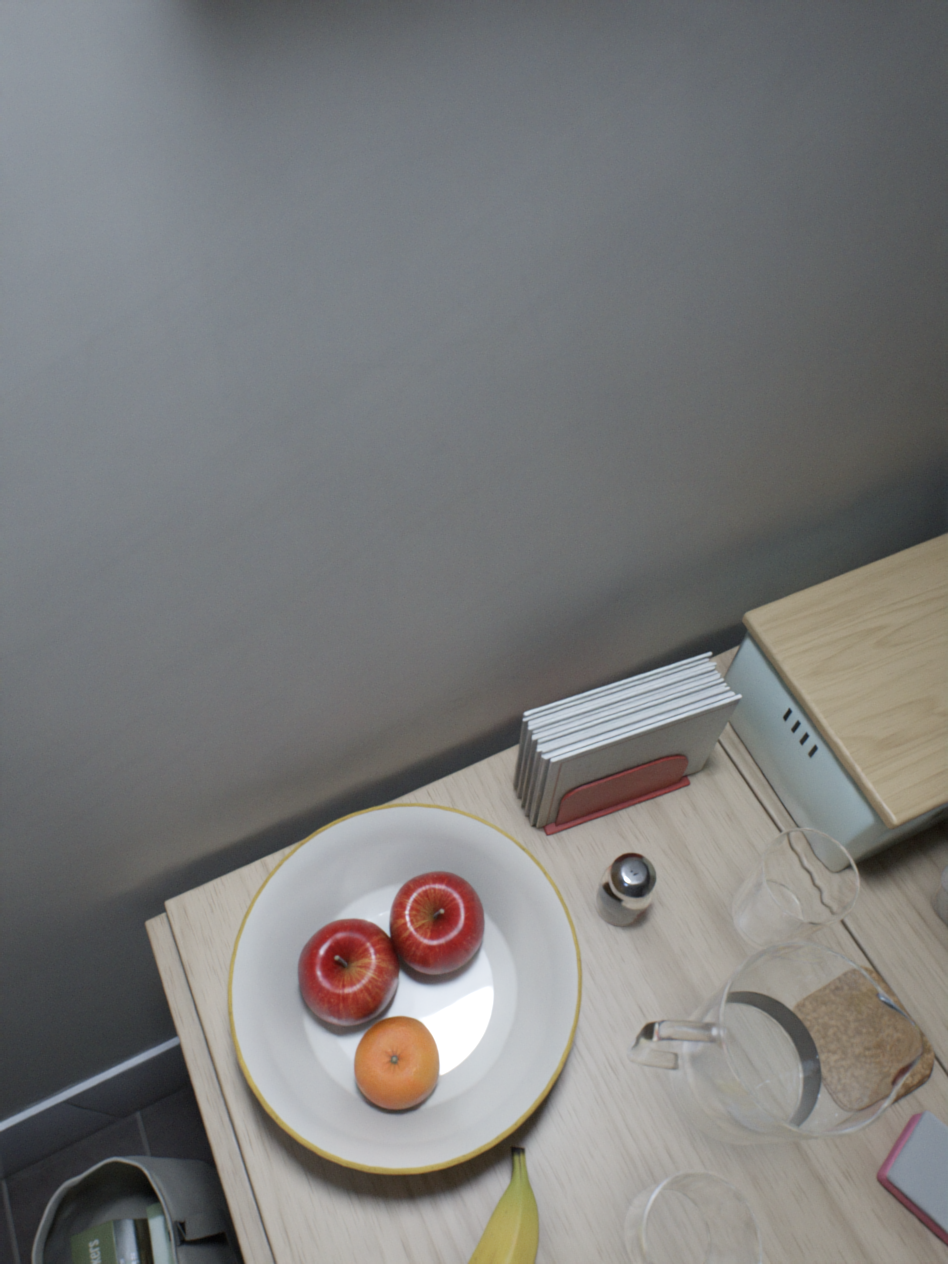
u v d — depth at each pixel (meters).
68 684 0.512
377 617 0.605
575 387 0.514
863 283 0.563
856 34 0.411
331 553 0.530
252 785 0.710
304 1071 0.656
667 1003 0.722
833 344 0.601
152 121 0.304
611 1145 0.667
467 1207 0.643
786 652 0.739
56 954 0.788
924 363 0.678
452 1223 0.637
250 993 0.654
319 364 0.418
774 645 0.742
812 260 0.523
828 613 0.761
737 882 0.776
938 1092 0.693
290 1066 0.649
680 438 0.605
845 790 0.712
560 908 0.679
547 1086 0.610
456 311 0.431
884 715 0.710
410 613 0.620
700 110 0.404
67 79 0.284
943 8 0.423
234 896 0.756
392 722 0.736
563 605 0.714
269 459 0.449
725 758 0.839
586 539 0.651
